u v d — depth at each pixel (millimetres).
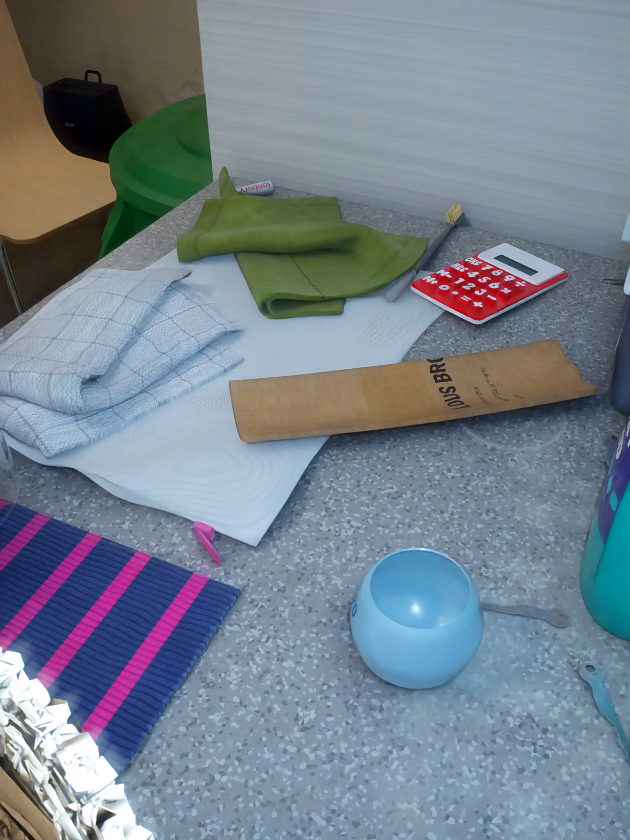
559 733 383
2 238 1764
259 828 351
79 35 2864
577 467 524
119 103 2786
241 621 436
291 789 364
